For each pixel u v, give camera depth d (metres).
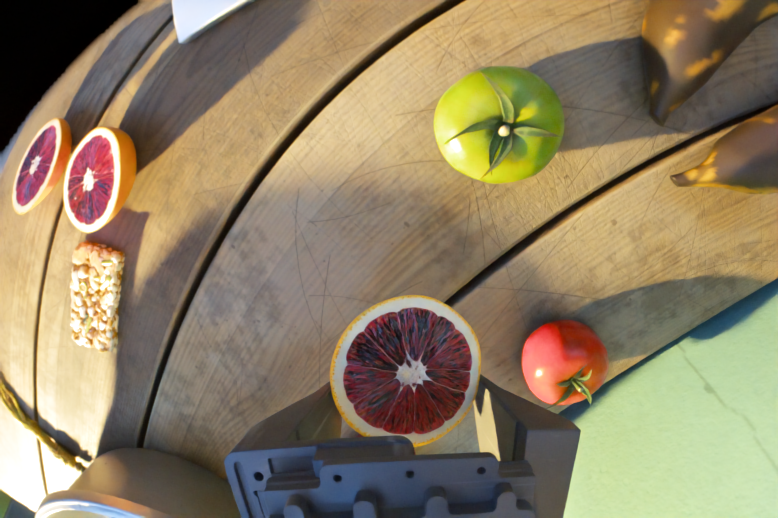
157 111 0.058
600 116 0.142
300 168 0.133
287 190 0.141
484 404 0.163
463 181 0.167
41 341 0.110
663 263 0.231
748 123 0.127
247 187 0.130
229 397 0.238
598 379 0.253
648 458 0.285
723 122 0.141
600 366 0.245
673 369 0.304
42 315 0.097
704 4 0.055
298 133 0.126
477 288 0.227
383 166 0.148
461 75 0.113
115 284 0.123
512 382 0.300
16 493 0.181
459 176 0.164
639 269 0.233
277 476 0.092
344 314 0.217
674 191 0.185
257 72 0.075
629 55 0.108
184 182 0.107
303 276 0.187
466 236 0.196
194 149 0.094
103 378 0.171
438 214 0.180
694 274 0.241
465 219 0.186
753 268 0.238
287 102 0.098
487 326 0.253
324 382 0.256
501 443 0.144
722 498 0.236
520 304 0.243
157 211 0.110
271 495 0.085
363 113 0.119
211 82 0.065
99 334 0.137
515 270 0.221
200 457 0.274
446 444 0.343
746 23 0.061
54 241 0.068
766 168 0.139
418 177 0.159
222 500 0.284
